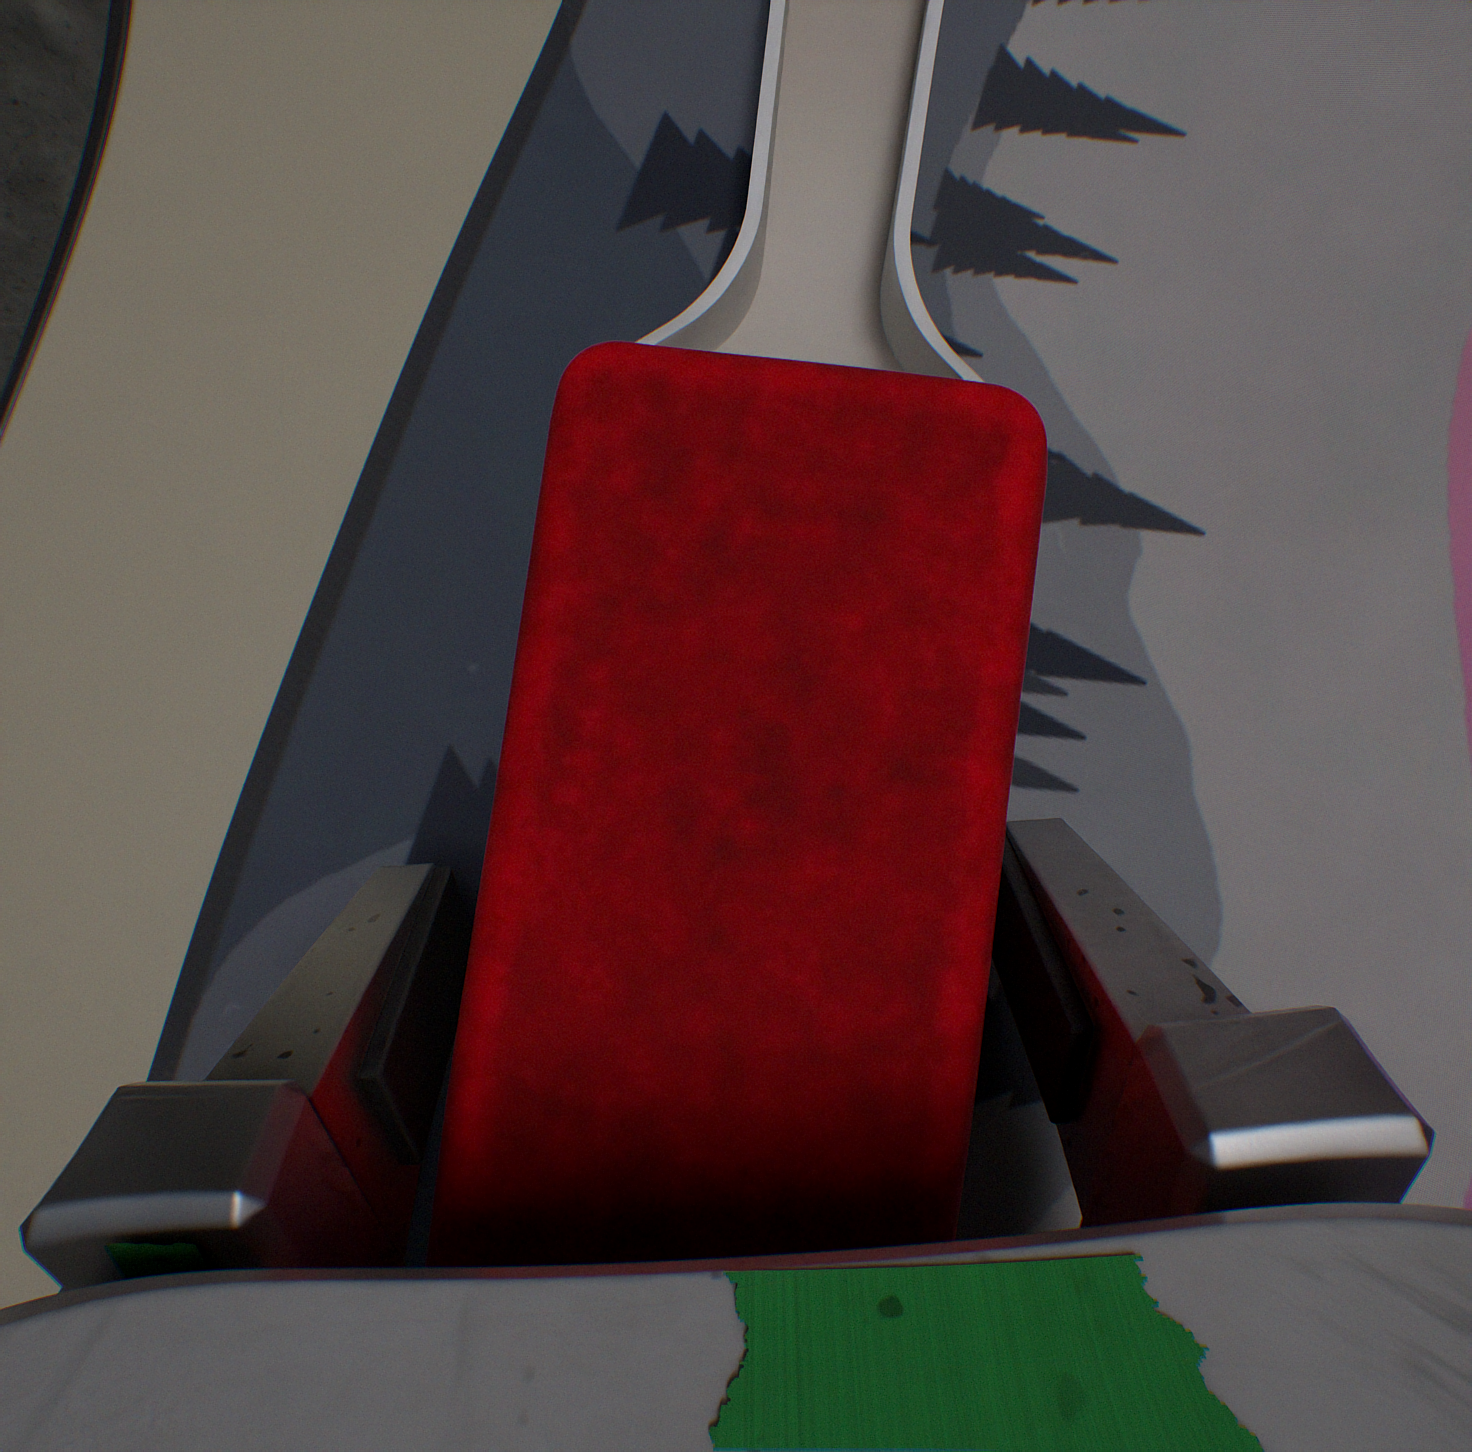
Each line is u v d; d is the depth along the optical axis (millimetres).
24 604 131
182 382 135
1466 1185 111
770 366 89
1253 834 118
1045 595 123
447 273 132
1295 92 131
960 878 83
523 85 140
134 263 138
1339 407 125
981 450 87
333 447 133
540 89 136
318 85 142
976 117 133
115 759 128
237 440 134
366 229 138
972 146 132
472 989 86
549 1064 84
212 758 127
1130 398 126
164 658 130
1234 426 125
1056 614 122
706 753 85
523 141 134
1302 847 117
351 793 122
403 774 122
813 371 88
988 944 85
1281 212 129
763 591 86
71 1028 123
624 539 87
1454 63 131
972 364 127
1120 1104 68
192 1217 58
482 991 85
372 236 137
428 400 129
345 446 133
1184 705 120
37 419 135
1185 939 116
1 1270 119
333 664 125
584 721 86
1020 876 92
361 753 123
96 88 1124
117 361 136
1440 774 118
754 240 113
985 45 134
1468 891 116
